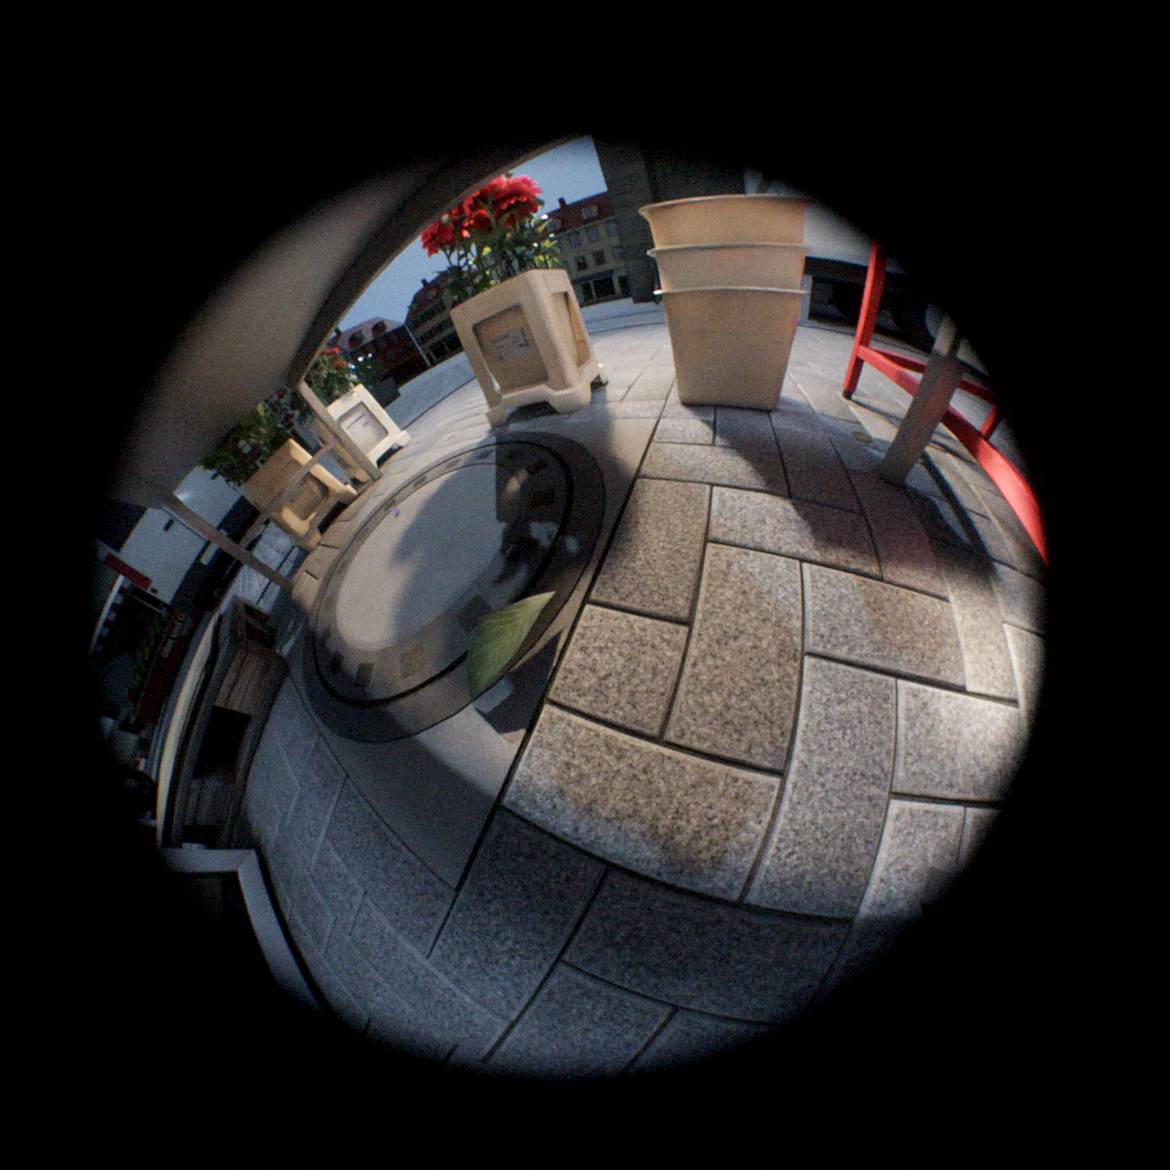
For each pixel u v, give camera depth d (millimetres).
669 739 188
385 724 268
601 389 594
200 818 177
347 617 408
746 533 255
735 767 164
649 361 666
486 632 240
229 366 156
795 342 606
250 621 453
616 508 330
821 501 244
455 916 143
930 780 83
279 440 496
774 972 61
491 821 192
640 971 93
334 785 243
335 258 124
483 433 643
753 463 304
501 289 320
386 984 95
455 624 311
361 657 340
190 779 183
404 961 114
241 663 311
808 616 194
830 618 184
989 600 101
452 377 2237
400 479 687
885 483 219
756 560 236
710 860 131
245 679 319
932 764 88
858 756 125
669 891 129
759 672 188
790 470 280
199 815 177
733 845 131
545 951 116
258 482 494
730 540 258
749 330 251
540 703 238
